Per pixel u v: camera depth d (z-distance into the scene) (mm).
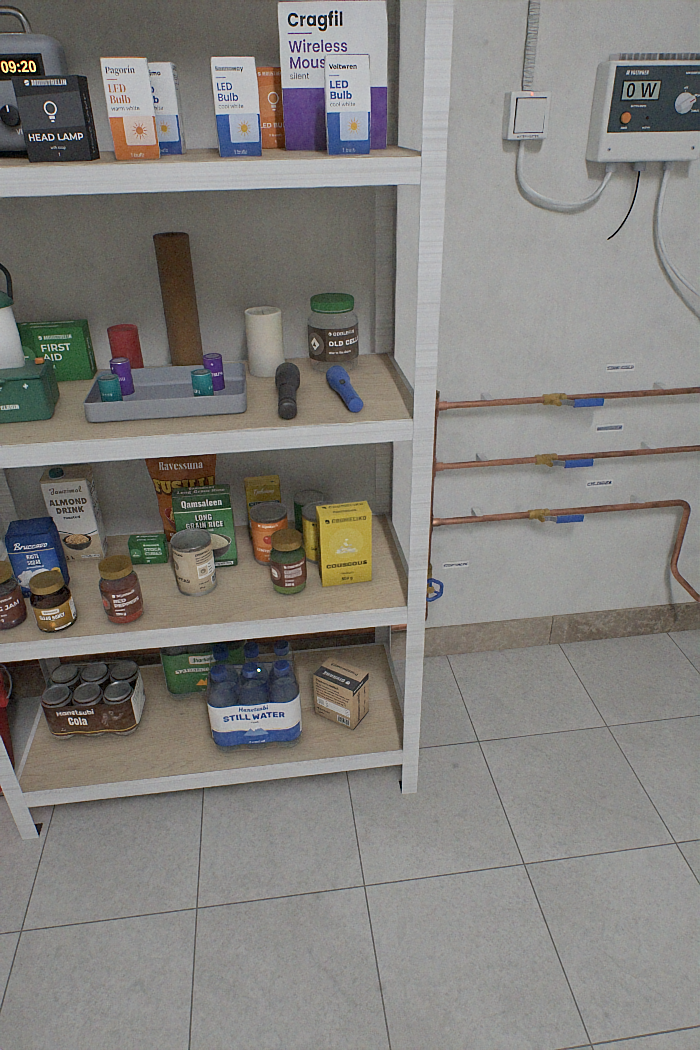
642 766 1656
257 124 962
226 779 1505
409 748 1527
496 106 1334
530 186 1414
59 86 918
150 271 1400
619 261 1513
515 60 1300
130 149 950
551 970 1268
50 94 922
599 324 1579
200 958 1295
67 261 1371
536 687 1886
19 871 1448
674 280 1550
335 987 1249
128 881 1427
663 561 1948
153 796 1604
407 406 1197
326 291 1464
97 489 1619
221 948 1310
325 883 1418
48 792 1461
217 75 926
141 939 1326
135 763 1522
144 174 918
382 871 1438
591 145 1366
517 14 1264
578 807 1562
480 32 1270
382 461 1593
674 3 1286
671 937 1314
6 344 1147
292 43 1025
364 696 1597
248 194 1354
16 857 1476
